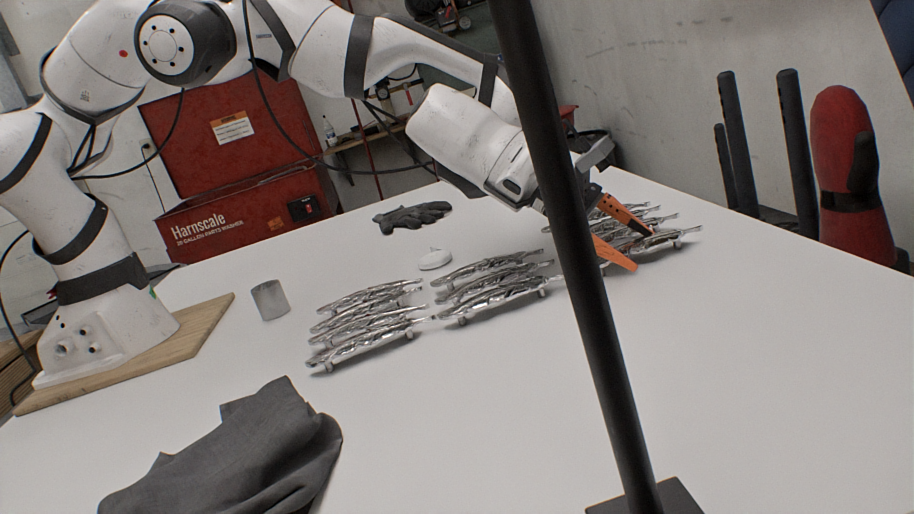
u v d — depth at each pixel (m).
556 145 0.283
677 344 0.543
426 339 0.718
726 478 0.383
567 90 3.021
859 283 0.545
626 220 0.767
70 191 0.911
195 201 3.493
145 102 3.380
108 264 0.954
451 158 0.746
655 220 0.794
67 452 0.730
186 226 3.025
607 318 0.309
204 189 3.497
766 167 1.589
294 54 0.790
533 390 0.545
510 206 0.747
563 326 0.642
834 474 0.361
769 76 1.453
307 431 0.530
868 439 0.377
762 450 0.396
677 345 0.542
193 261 3.072
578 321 0.313
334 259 1.204
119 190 3.476
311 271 1.172
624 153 2.550
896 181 1.181
